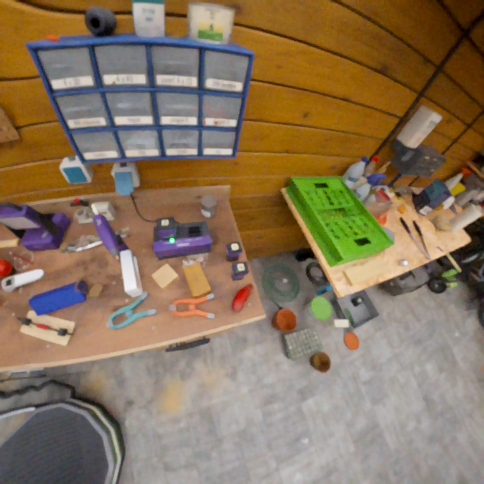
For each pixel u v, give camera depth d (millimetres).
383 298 1788
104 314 517
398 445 1020
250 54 327
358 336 1506
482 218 2187
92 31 241
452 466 961
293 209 875
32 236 538
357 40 445
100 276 578
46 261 559
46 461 565
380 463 944
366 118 715
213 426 992
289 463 921
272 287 1616
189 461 854
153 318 543
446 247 985
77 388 936
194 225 686
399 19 392
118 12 283
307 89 562
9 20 237
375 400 1214
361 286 691
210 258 704
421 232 977
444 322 1749
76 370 992
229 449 930
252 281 683
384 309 1713
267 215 1169
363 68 527
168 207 809
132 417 929
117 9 276
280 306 1544
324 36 428
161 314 555
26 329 422
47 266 551
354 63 511
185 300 579
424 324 1690
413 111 726
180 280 631
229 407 1071
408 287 1545
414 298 1866
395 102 668
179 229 663
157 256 628
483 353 1582
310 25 399
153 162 640
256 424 1037
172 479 777
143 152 444
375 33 428
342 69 521
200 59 324
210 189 812
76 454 605
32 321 439
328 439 1029
